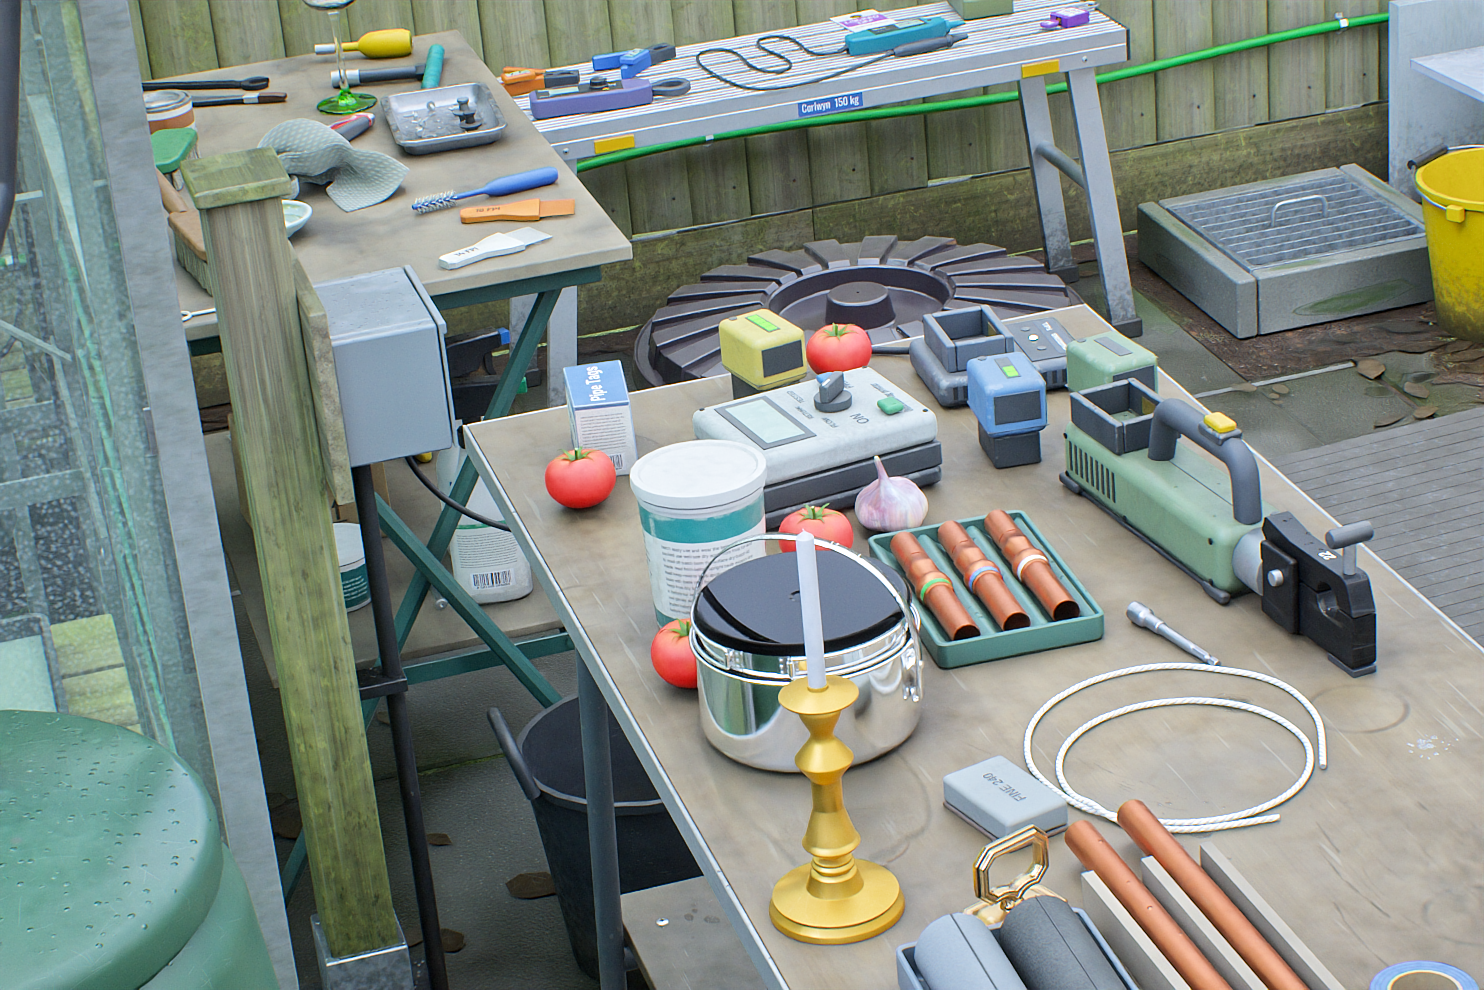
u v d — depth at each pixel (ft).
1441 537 13.825
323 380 9.858
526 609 11.837
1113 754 7.227
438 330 9.989
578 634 8.047
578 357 16.682
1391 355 15.752
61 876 5.387
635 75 15.574
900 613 7.227
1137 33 17.151
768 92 15.149
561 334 15.376
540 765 11.331
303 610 10.381
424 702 13.337
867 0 16.653
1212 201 17.027
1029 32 15.649
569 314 15.350
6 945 5.221
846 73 15.296
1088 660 7.644
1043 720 7.398
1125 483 8.172
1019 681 7.579
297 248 11.194
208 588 6.490
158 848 5.477
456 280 10.805
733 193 16.846
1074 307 9.700
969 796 6.969
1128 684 7.519
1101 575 8.047
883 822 7.046
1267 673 7.507
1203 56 17.226
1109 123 17.336
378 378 9.982
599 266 11.032
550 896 11.858
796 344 9.050
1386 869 6.691
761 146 16.805
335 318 10.088
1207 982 6.206
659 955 9.630
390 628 10.630
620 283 16.850
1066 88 17.065
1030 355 9.124
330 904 10.841
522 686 13.390
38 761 5.758
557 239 11.041
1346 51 17.567
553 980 11.343
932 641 7.679
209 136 12.465
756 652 7.137
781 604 7.302
